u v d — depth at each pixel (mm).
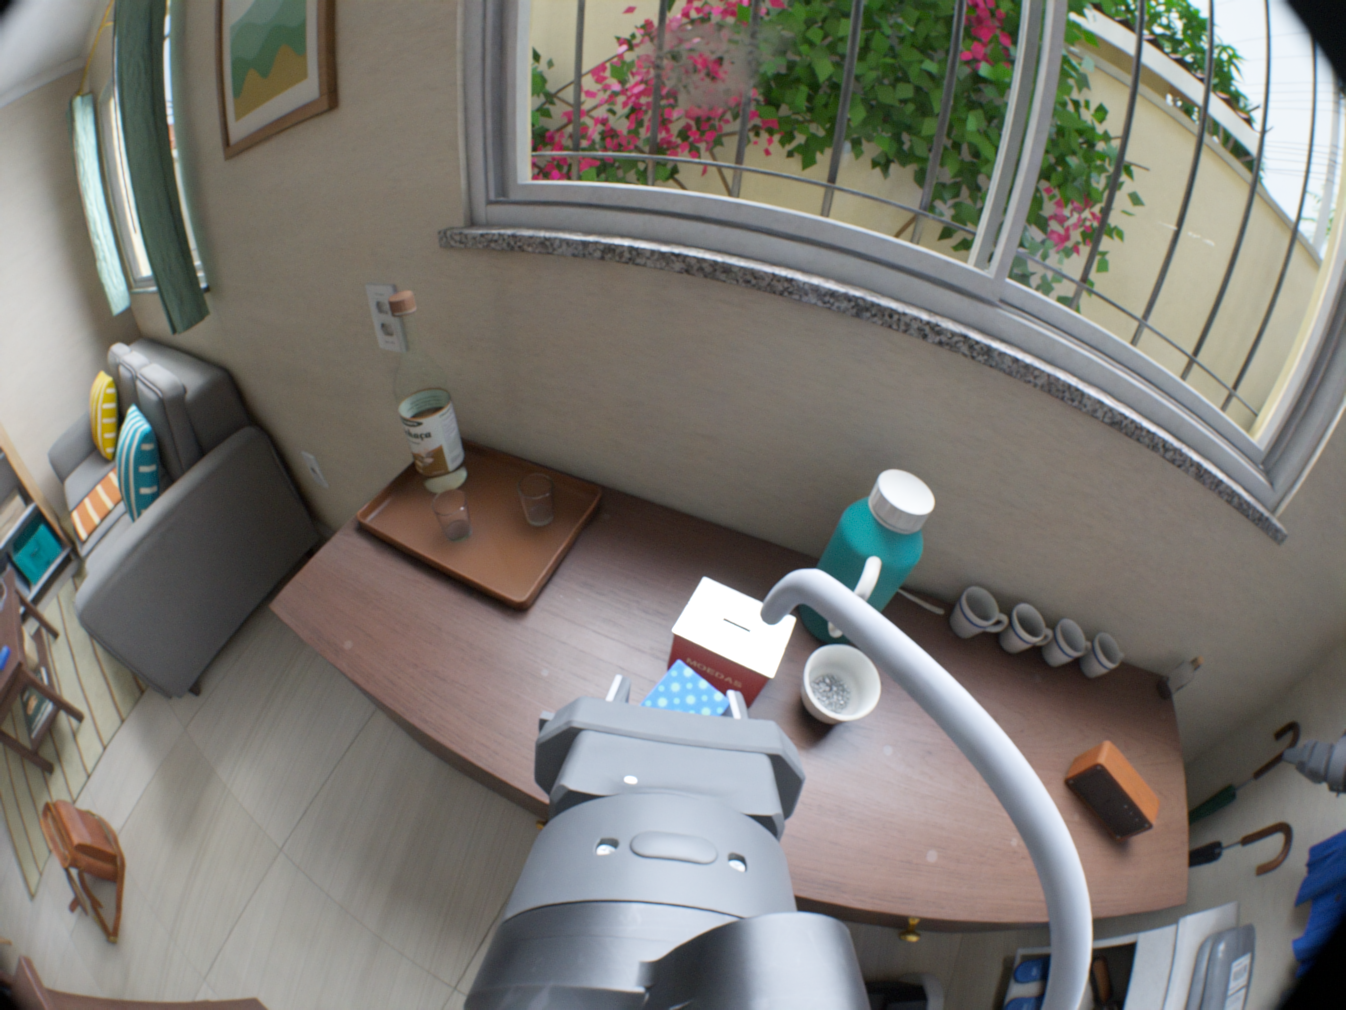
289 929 597
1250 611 287
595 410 615
